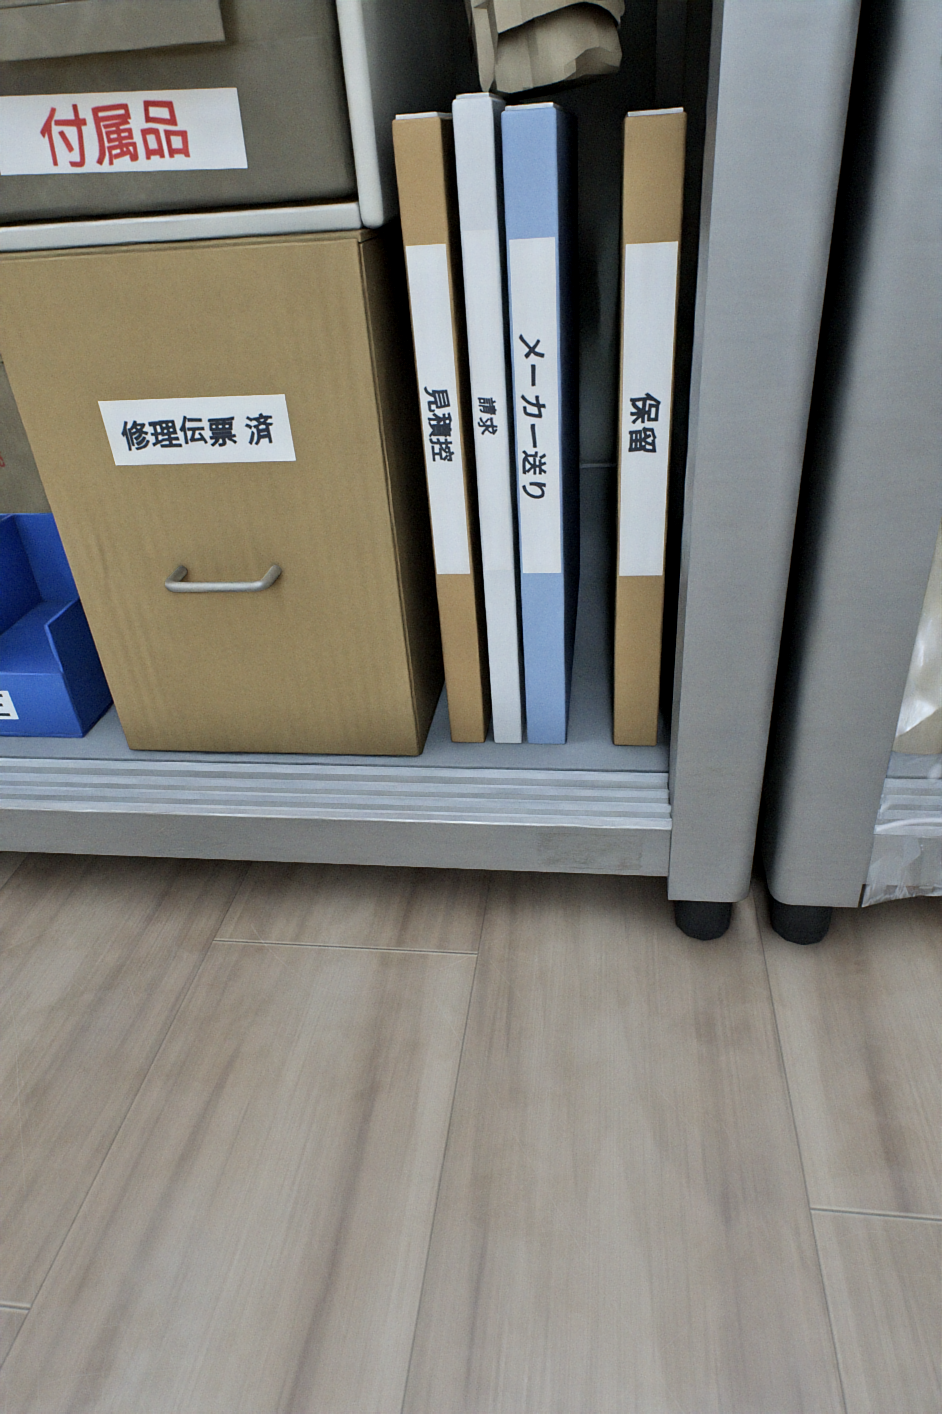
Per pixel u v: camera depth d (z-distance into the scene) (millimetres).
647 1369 325
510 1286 352
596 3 378
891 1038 434
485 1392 322
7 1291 362
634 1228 367
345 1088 431
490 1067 435
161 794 499
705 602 382
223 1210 384
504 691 497
